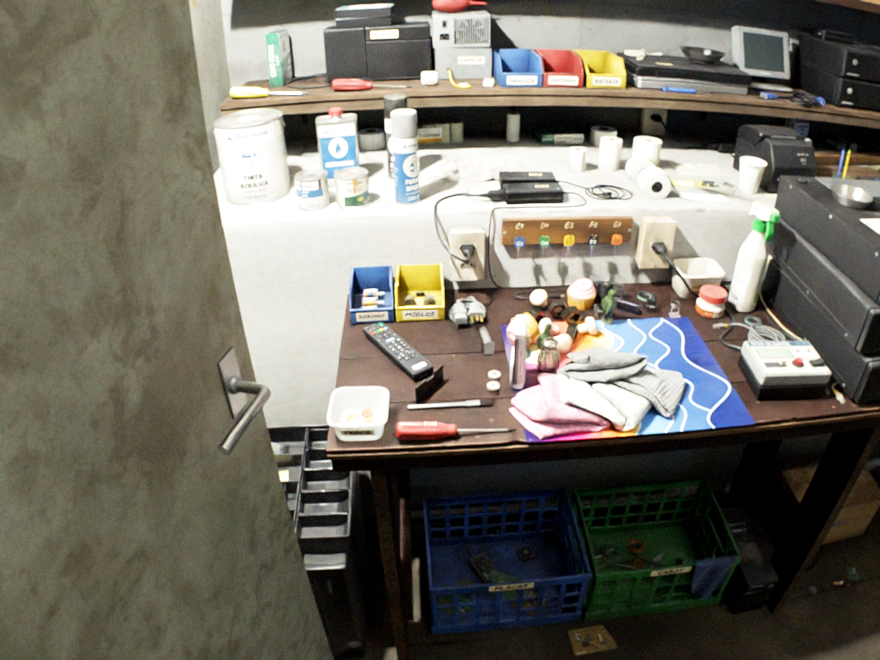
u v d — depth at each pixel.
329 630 1.431
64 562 0.529
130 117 0.560
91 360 0.558
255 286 1.414
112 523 0.604
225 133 1.313
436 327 1.310
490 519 1.910
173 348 0.692
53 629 0.509
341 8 1.515
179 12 0.596
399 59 1.580
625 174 1.555
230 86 1.730
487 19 1.592
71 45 0.460
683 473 1.865
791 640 1.482
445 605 1.503
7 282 0.442
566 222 1.361
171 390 0.697
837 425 1.079
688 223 1.392
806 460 1.814
